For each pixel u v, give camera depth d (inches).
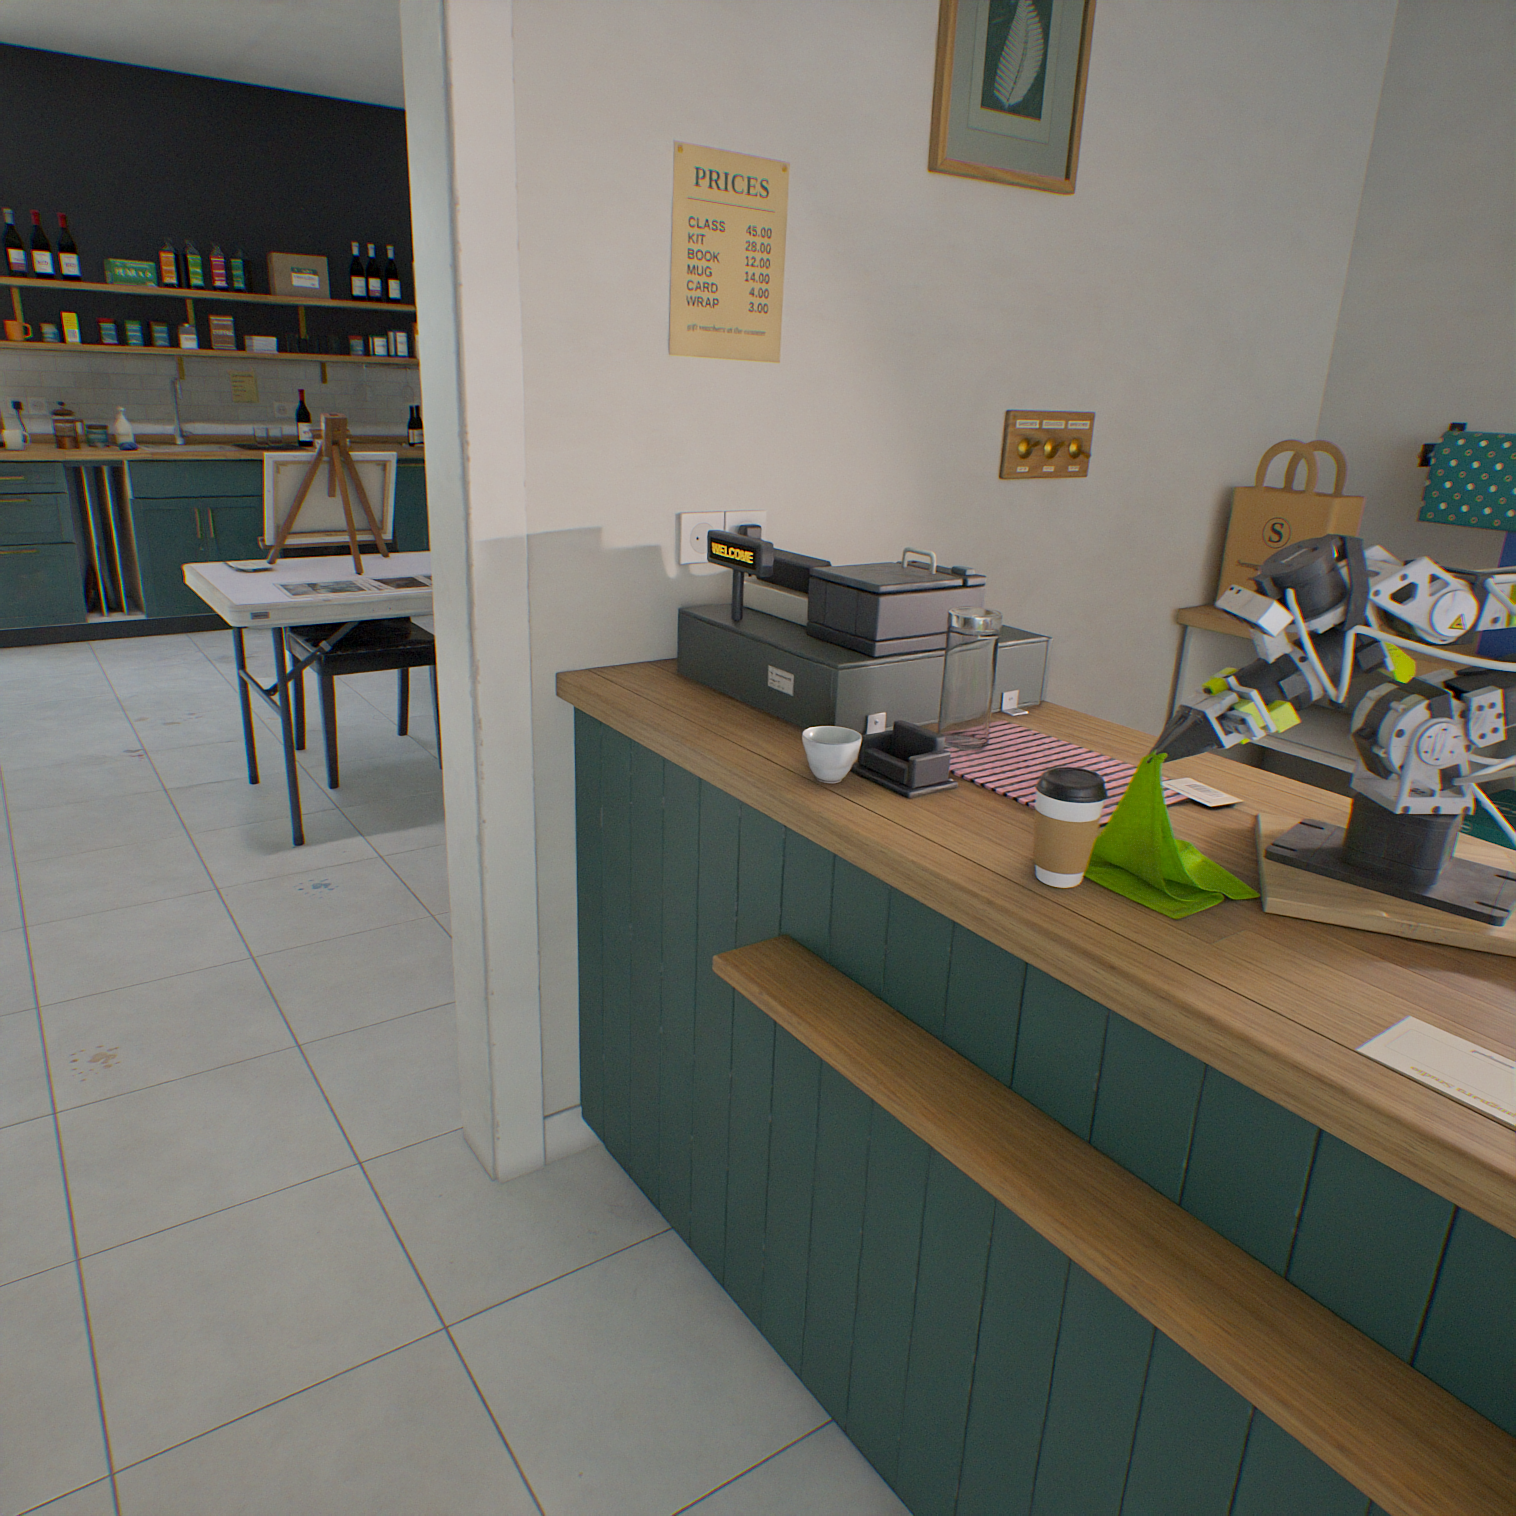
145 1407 61.06
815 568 62.36
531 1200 77.40
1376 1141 30.47
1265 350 101.84
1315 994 35.88
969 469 85.46
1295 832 46.34
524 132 60.21
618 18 61.28
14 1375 62.63
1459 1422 30.10
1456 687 41.79
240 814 140.59
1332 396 108.26
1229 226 94.29
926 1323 50.66
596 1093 78.43
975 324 81.71
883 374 78.30
